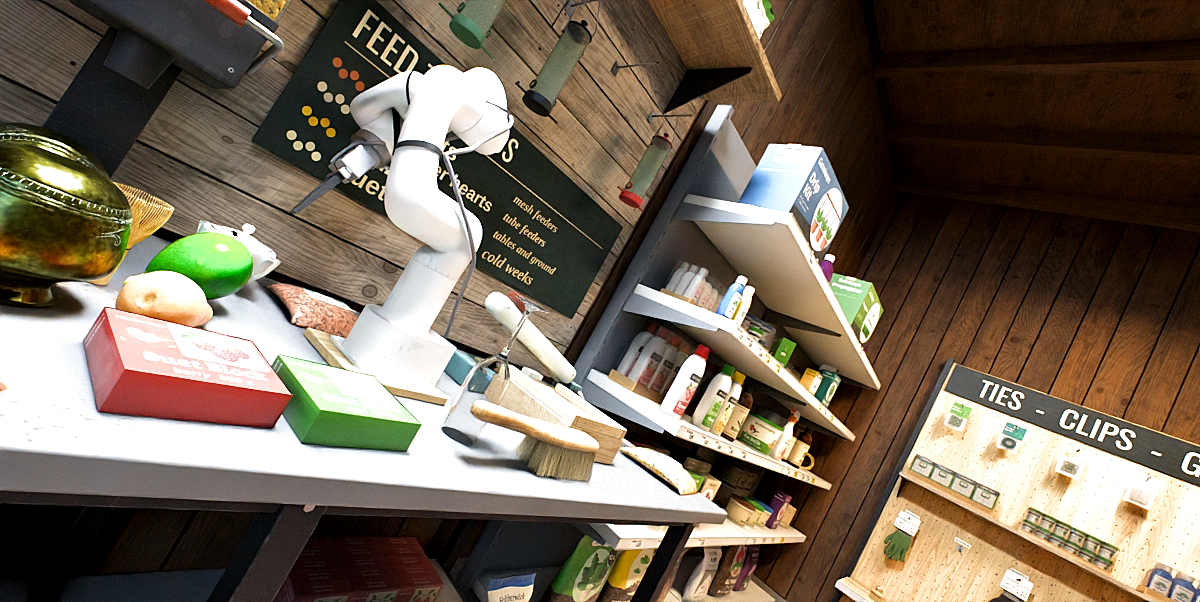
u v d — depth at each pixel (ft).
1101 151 7.667
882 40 8.193
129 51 1.757
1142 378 8.019
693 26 4.471
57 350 1.220
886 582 8.819
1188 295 8.082
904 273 10.801
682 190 5.558
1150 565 7.141
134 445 1.040
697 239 6.172
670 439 7.396
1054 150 8.100
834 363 9.750
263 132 2.814
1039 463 8.252
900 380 10.041
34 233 1.236
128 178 2.516
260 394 1.334
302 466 1.294
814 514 10.009
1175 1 5.695
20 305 1.314
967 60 7.509
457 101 2.294
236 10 1.703
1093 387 8.320
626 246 5.498
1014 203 9.772
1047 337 8.934
